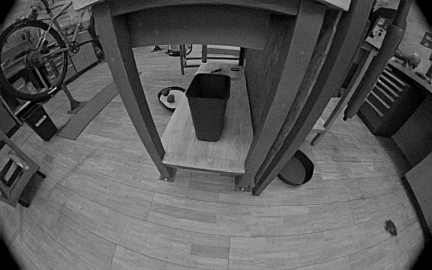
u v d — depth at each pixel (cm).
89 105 134.5
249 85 125.6
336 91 49.2
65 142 93.2
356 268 37.4
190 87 59.5
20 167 48.7
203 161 66.7
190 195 75.0
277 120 39.5
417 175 52.5
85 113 123.5
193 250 54.3
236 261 51.1
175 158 67.1
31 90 121.5
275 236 59.1
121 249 49.3
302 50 24.4
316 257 48.0
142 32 30.4
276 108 36.5
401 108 82.2
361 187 73.9
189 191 76.7
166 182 79.5
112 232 54.4
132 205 67.1
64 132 101.3
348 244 48.7
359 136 115.2
